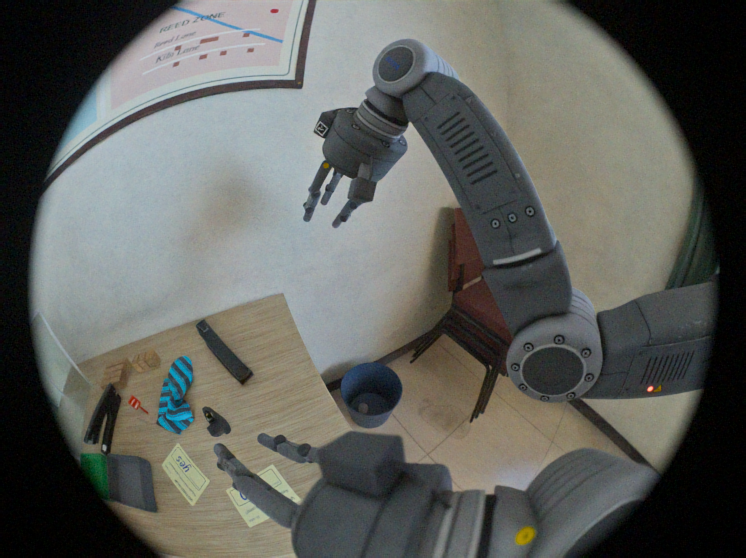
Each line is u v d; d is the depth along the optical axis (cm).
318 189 25.5
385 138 17.6
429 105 11.2
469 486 50.9
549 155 62.0
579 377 8.5
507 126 74.1
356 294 74.1
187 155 22.8
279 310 47.3
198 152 24.3
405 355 124.6
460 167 12.4
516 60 39.1
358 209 56.8
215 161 28.1
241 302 48.8
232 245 40.5
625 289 42.6
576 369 8.7
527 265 11.4
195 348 32.2
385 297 84.9
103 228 12.8
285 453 12.9
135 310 26.3
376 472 5.5
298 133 35.7
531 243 10.6
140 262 24.5
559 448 51.3
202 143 23.7
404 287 89.3
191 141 21.7
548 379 11.0
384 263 74.5
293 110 31.4
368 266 70.6
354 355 94.0
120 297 21.7
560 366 9.9
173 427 15.2
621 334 6.4
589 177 47.0
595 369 7.4
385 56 9.3
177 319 37.0
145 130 11.4
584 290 67.1
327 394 29.6
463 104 9.3
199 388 24.6
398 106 14.3
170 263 31.0
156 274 29.0
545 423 69.3
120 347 22.1
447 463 63.8
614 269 47.9
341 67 28.9
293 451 12.9
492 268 14.8
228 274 43.0
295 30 15.2
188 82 11.4
